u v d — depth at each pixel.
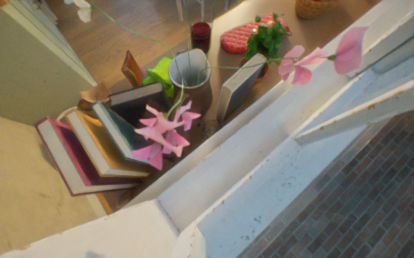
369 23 0.418
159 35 1.755
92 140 0.283
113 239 0.136
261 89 0.563
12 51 0.814
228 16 0.666
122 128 0.341
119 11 1.867
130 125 0.459
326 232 1.185
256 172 0.267
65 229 0.878
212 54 0.610
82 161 0.279
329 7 0.599
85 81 1.192
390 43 0.282
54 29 1.513
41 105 1.117
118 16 1.844
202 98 0.398
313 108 0.348
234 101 0.420
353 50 0.128
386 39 0.283
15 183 0.813
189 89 0.340
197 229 0.238
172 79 0.345
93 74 1.616
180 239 0.234
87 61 1.663
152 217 0.230
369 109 0.156
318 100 0.354
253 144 0.326
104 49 1.707
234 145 0.326
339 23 0.648
